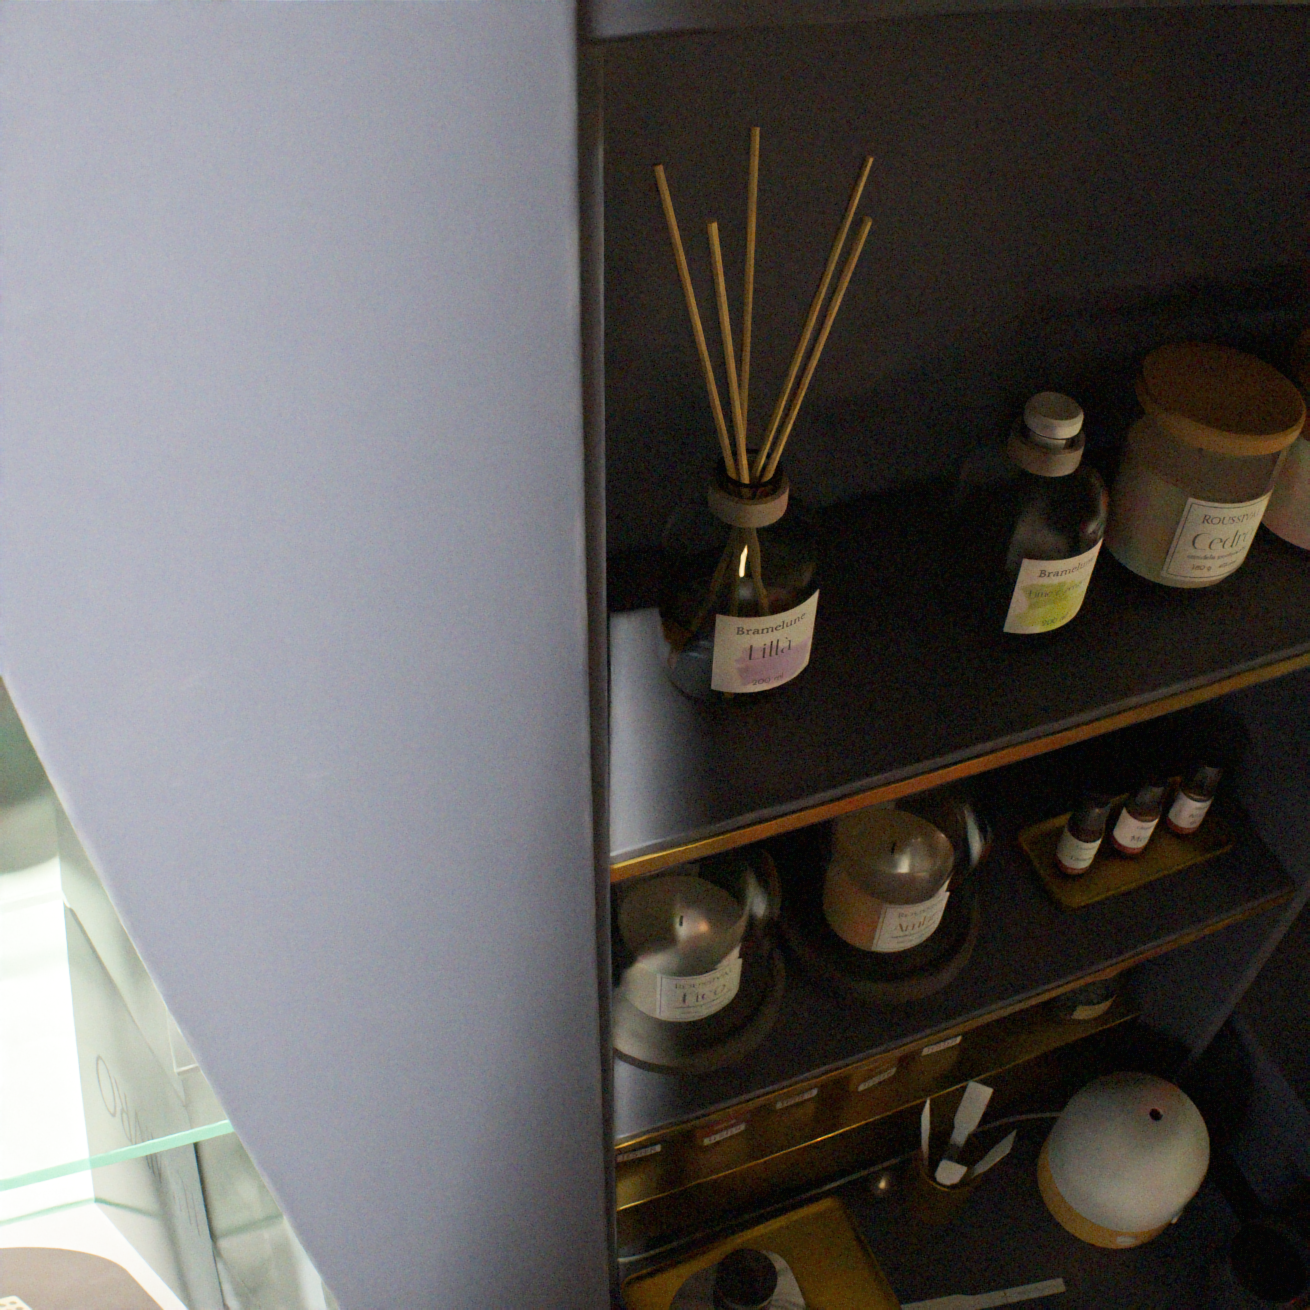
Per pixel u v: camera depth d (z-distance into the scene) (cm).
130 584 18.7
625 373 58.6
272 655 20.7
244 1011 27.1
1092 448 73.9
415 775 23.9
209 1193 81.6
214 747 21.6
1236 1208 110.0
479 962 29.0
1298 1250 94.7
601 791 49.1
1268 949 92.4
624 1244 102.0
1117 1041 111.9
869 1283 100.3
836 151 54.4
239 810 22.8
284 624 20.3
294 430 18.0
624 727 58.0
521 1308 46.5
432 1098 32.6
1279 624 64.0
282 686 21.2
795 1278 100.6
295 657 20.9
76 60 13.5
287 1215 34.6
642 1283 100.0
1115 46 55.4
